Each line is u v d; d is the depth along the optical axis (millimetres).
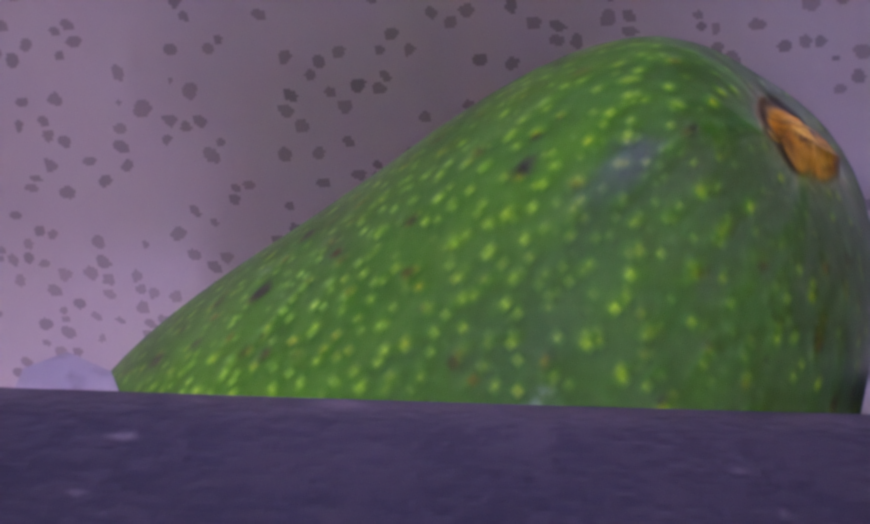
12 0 148
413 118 146
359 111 146
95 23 147
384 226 116
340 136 148
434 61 143
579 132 114
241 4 144
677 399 110
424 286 112
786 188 116
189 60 147
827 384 116
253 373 114
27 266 161
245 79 147
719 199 112
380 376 110
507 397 109
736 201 113
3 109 153
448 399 109
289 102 147
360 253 116
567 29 139
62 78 150
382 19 142
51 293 162
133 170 153
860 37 135
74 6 147
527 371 109
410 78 144
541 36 140
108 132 152
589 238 110
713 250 111
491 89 143
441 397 109
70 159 154
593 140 113
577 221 111
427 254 113
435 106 145
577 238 111
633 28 138
